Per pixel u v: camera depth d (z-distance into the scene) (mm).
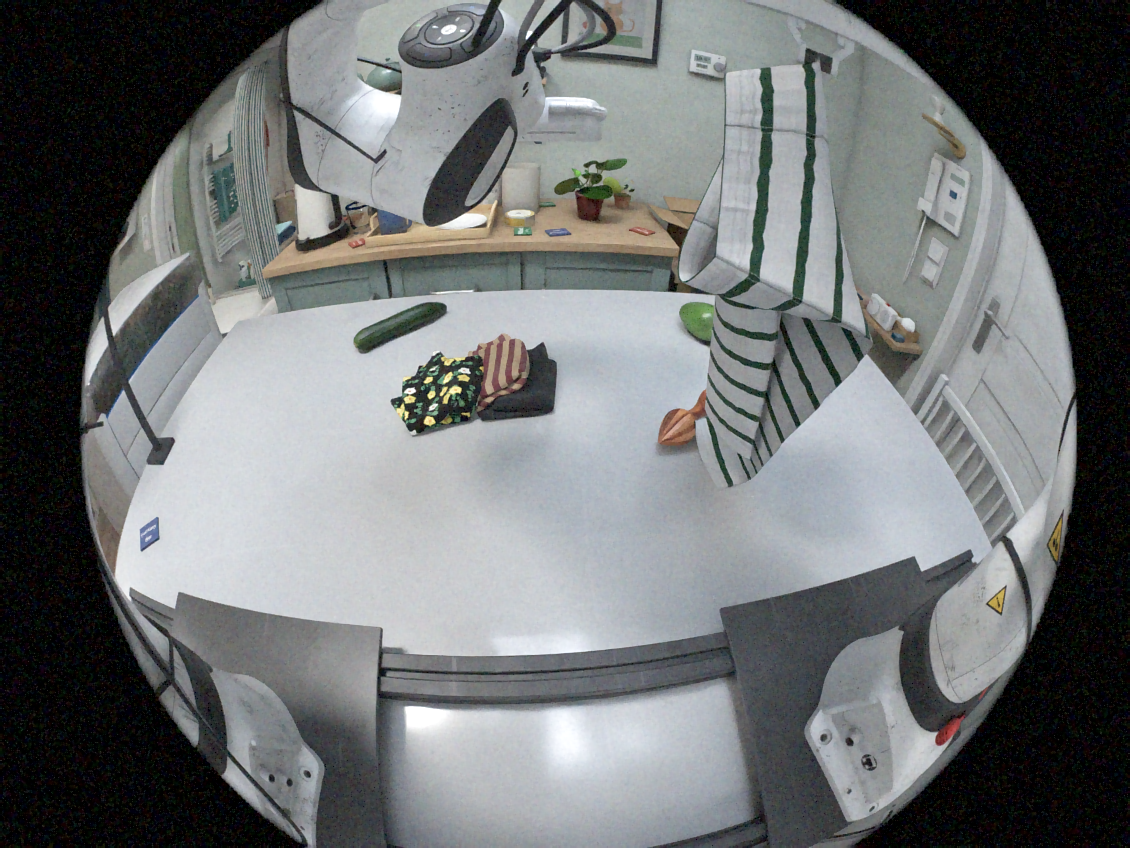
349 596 402
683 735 325
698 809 266
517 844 237
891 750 194
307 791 199
